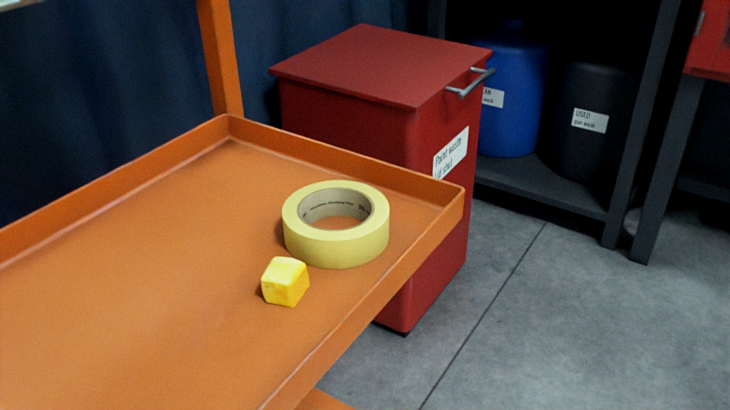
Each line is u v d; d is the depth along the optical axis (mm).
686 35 1717
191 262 626
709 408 1239
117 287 594
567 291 1525
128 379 502
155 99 1063
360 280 605
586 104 1621
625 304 1488
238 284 599
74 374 506
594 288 1535
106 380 501
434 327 1419
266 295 572
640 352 1361
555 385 1284
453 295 1509
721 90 1793
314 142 766
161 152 753
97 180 687
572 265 1608
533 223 1762
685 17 1697
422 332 1406
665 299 1504
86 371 508
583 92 1612
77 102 908
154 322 555
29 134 903
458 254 1511
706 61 1273
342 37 1343
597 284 1547
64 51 867
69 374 506
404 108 1067
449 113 1197
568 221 1772
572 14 1912
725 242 1695
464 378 1297
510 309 1470
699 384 1289
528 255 1641
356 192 672
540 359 1342
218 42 786
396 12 1721
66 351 526
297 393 477
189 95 1096
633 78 1551
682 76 1340
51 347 530
